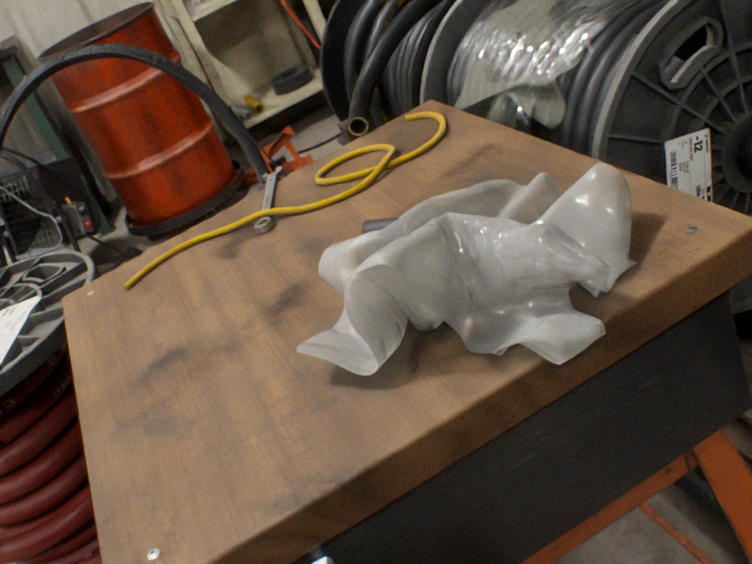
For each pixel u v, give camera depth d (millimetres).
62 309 1172
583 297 684
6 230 3124
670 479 786
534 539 727
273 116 4271
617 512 774
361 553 666
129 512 673
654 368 715
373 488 619
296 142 3788
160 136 3147
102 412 824
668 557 1337
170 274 1046
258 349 812
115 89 3042
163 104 3130
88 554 1245
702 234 692
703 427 758
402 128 1164
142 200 3253
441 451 630
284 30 4083
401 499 663
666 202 754
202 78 3975
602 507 744
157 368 857
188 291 984
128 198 3282
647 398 722
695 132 942
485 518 699
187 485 674
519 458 692
